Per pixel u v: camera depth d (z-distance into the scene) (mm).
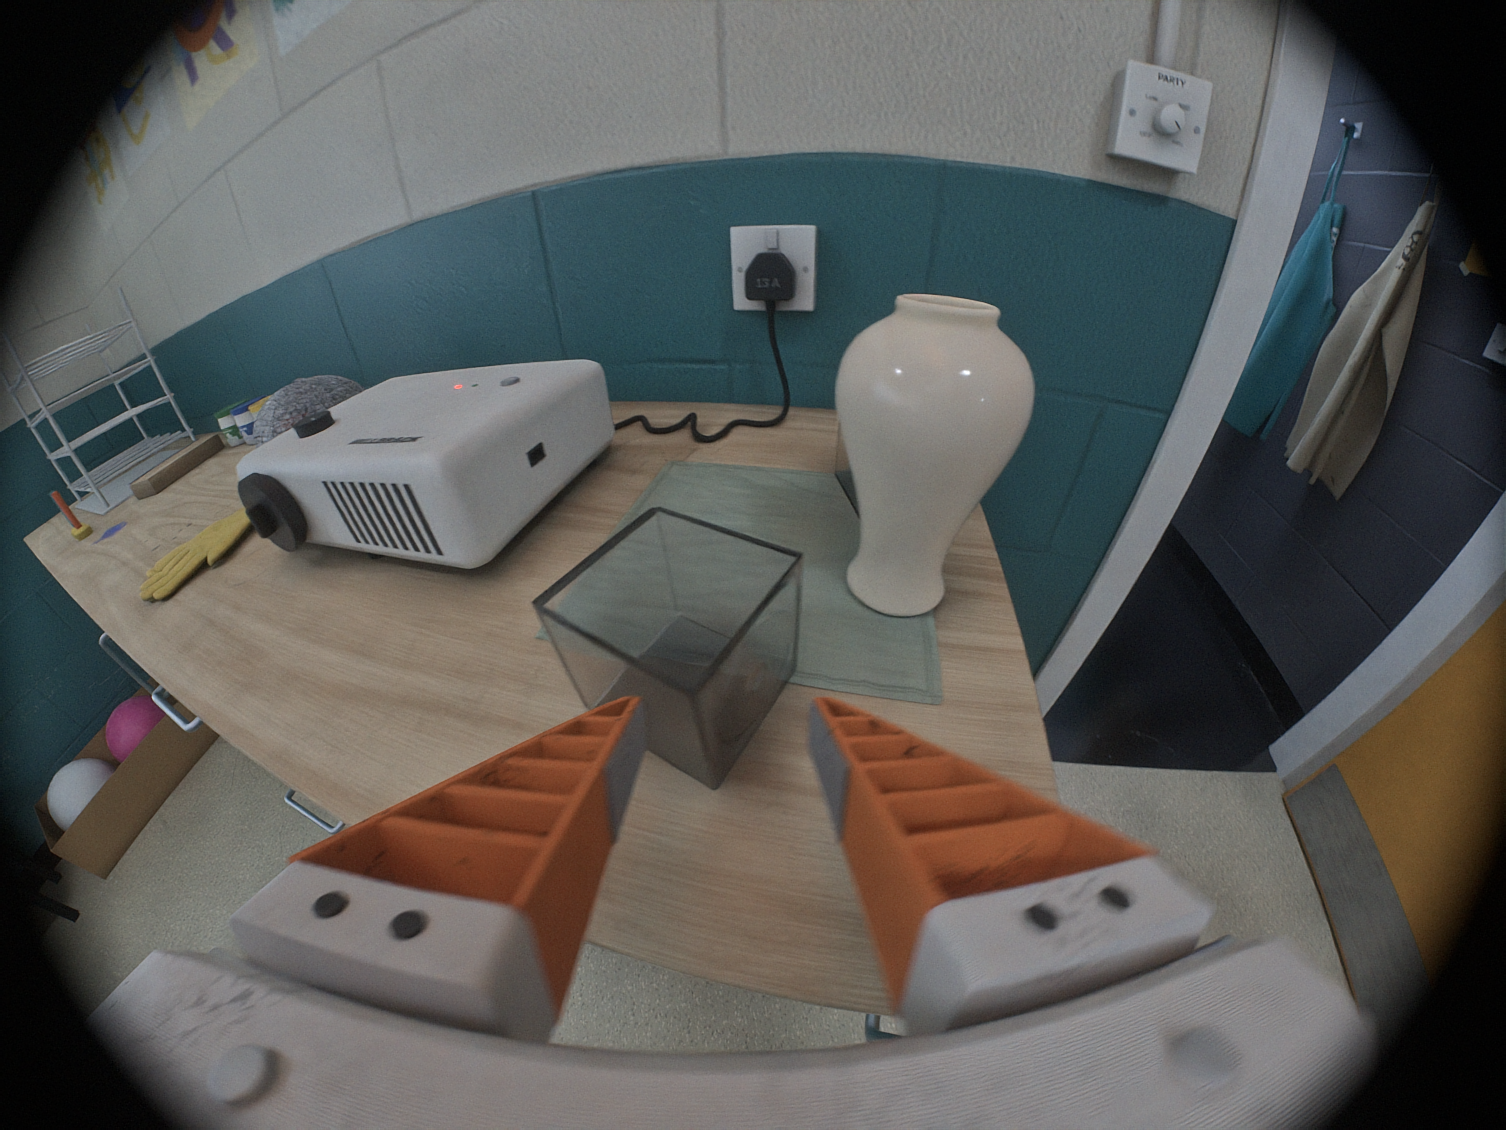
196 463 614
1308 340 901
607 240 448
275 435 422
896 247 398
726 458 426
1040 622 659
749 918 144
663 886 154
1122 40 215
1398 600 643
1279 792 826
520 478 300
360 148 390
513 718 212
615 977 710
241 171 405
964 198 352
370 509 261
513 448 288
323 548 341
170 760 876
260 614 273
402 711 213
